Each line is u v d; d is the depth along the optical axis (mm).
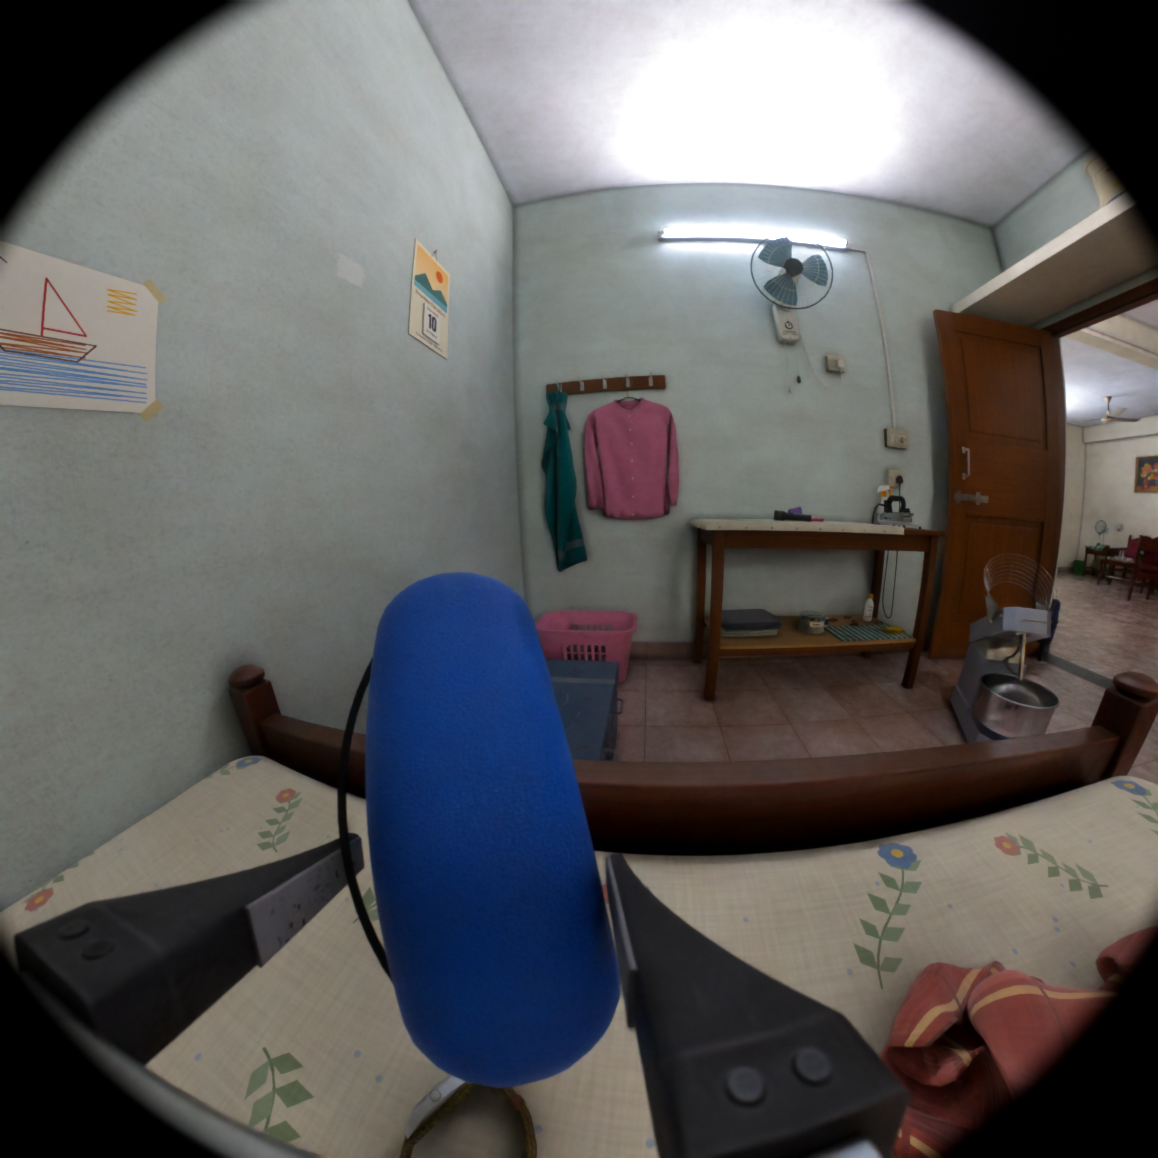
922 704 1136
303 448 602
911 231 1092
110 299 185
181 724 347
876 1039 85
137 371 252
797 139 884
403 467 961
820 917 181
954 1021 62
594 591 2008
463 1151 60
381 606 886
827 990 125
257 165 289
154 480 312
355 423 747
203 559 407
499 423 1659
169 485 337
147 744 287
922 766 257
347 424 721
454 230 1016
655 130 993
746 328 1530
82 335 169
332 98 342
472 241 1169
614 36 533
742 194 1297
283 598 577
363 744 402
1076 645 1178
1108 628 1241
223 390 399
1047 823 157
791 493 1683
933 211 996
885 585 1655
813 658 1789
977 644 949
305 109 306
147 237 195
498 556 1697
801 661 1773
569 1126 75
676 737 1253
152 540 319
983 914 123
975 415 1157
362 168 516
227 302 355
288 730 428
